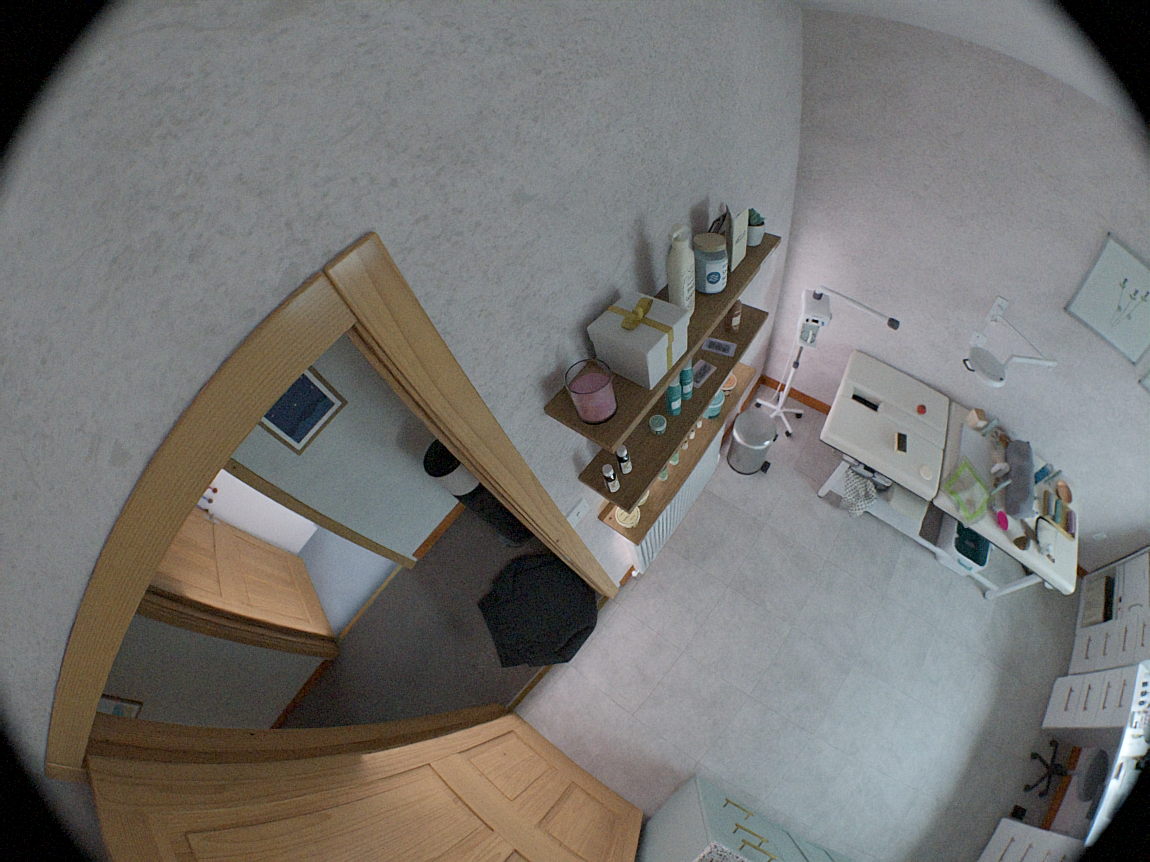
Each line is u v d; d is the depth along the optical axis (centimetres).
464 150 32.6
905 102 66.2
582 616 194.1
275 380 28.3
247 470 118.4
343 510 172.4
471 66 26.2
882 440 141.4
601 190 51.8
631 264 68.3
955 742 91.9
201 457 24.0
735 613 177.6
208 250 18.5
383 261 31.9
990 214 70.4
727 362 103.4
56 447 10.4
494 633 198.9
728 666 162.8
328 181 24.1
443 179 33.1
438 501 230.6
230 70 10.6
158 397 19.3
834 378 203.5
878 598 156.8
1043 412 93.7
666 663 171.7
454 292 42.6
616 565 170.6
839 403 158.0
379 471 182.6
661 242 72.4
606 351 65.9
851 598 162.4
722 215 71.6
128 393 16.5
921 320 131.2
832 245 142.6
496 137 34.3
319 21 12.9
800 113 100.4
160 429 20.3
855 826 89.0
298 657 176.5
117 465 16.8
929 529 165.4
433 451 162.0
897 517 163.4
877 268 132.5
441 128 29.1
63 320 8.7
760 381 251.2
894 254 120.4
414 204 32.4
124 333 14.5
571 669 180.2
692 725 149.7
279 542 244.3
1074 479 86.9
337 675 196.7
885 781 98.2
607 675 174.6
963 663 115.4
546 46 29.8
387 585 230.9
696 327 72.1
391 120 24.8
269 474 129.7
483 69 27.3
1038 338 80.2
